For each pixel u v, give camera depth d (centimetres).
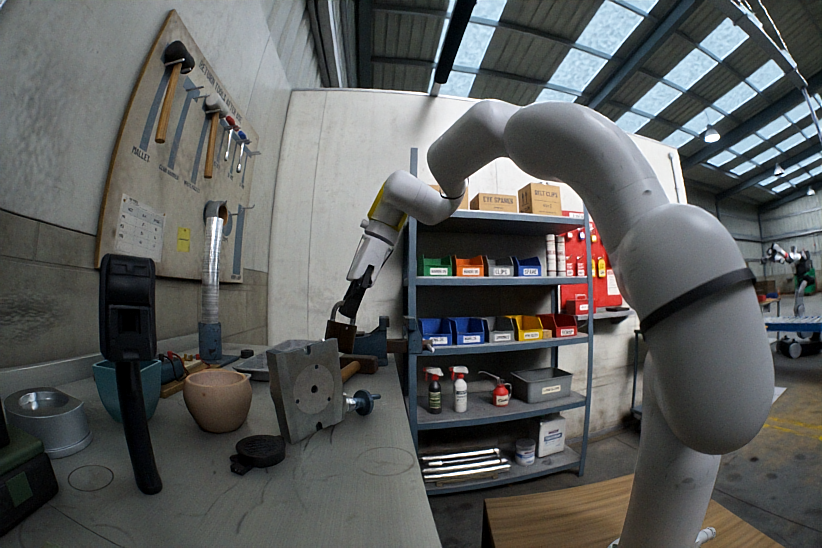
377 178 183.4
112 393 24.9
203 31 70.0
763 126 671.5
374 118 187.7
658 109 719.5
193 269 84.2
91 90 33.2
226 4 77.8
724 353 14.9
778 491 68.7
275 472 27.1
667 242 18.0
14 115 15.1
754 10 322.4
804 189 994.7
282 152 173.2
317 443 36.0
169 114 56.9
